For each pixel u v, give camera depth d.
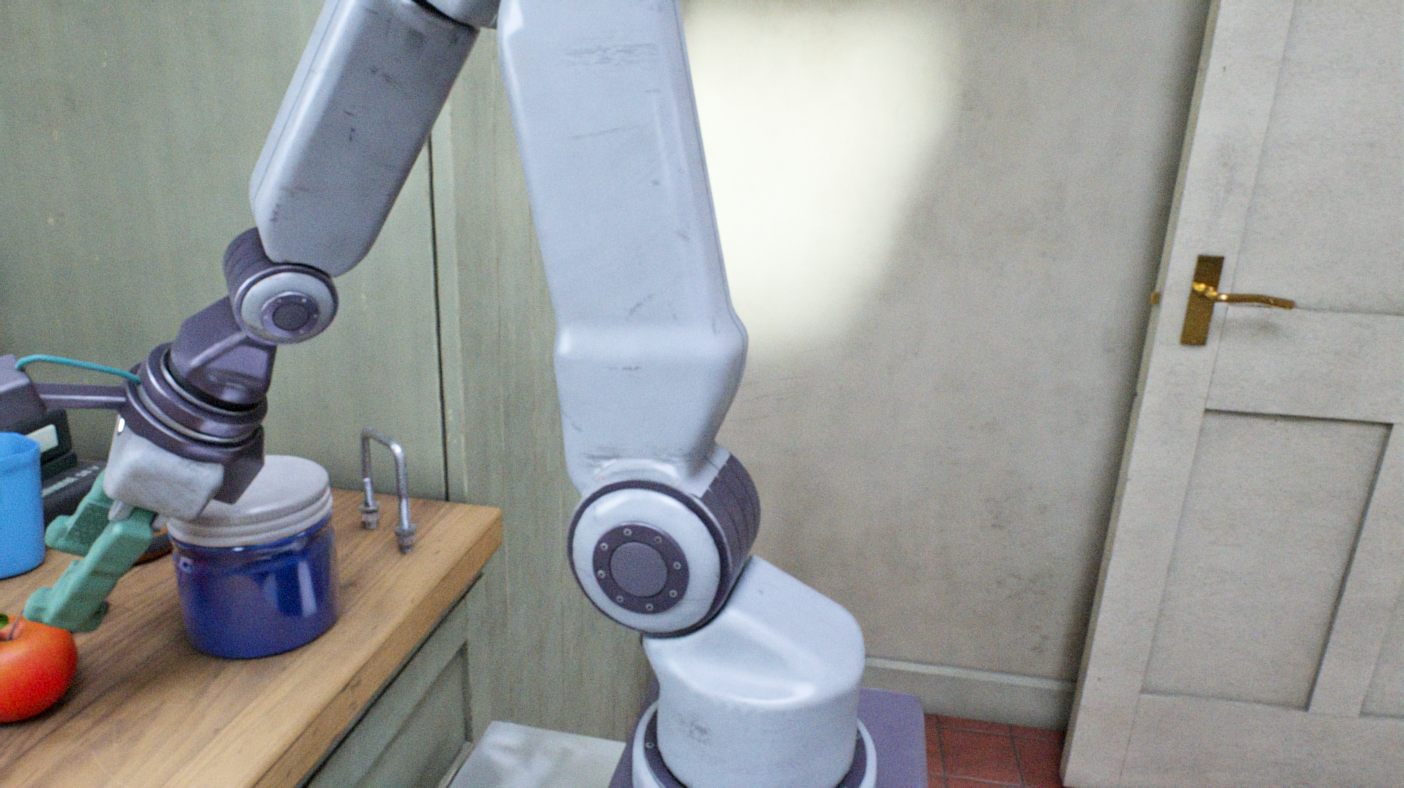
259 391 0.457
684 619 0.398
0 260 0.857
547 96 0.359
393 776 0.722
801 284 1.766
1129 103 1.574
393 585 0.694
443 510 0.825
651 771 0.427
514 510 0.985
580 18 0.346
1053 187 1.636
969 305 1.725
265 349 0.445
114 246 0.832
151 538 0.454
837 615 0.436
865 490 1.873
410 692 0.723
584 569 0.403
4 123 0.812
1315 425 1.510
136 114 0.788
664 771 0.427
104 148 0.803
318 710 0.553
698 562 0.386
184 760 0.501
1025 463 1.800
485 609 0.871
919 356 1.770
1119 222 1.635
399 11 0.367
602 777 0.756
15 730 0.517
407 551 0.743
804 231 1.734
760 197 1.729
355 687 0.595
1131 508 1.581
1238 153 1.386
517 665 1.040
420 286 0.793
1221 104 1.368
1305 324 1.450
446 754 0.826
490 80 0.816
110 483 0.434
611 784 0.455
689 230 0.363
